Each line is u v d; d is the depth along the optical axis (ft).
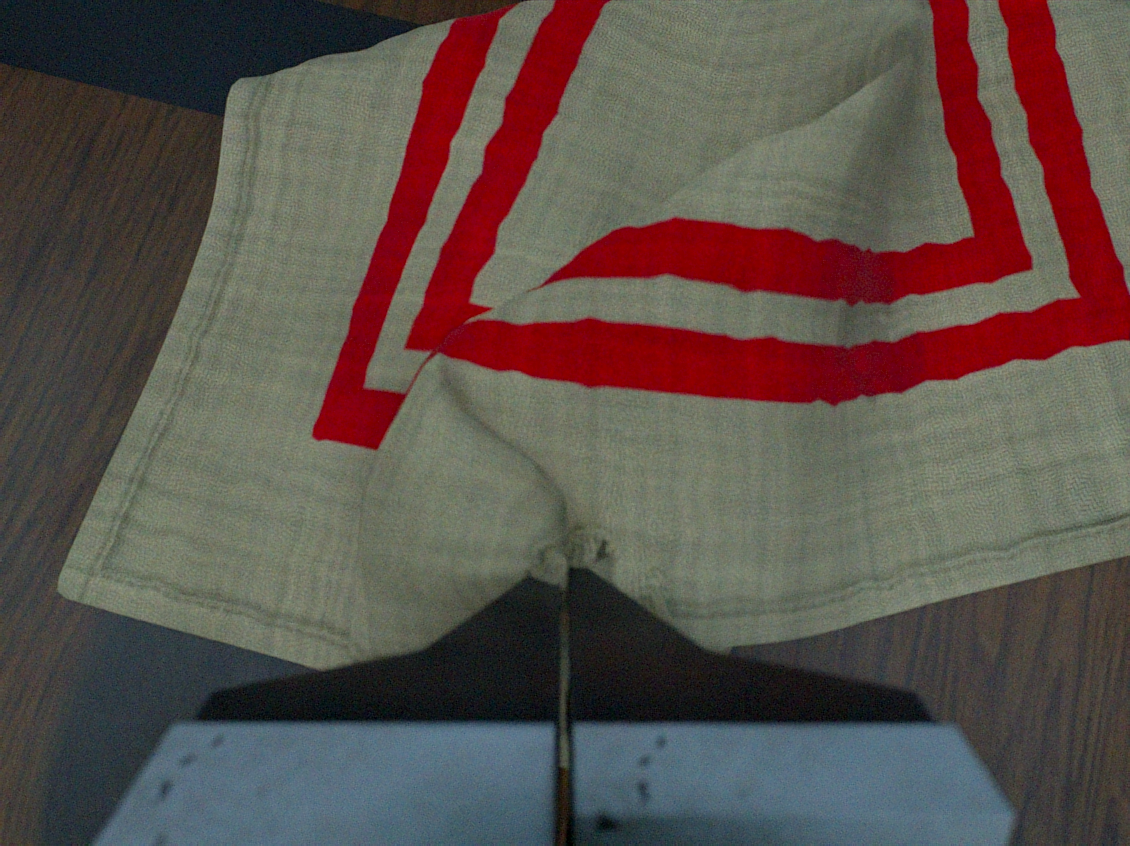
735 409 0.488
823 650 0.562
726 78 0.636
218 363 0.610
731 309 0.482
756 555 0.495
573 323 0.489
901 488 0.579
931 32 0.635
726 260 0.479
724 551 0.487
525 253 0.536
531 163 0.581
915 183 0.623
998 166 0.636
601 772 0.238
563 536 0.443
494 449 0.460
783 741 0.251
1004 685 0.556
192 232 0.641
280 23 0.684
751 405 0.491
